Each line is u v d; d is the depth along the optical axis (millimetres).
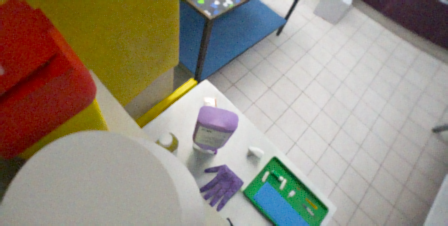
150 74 627
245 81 2036
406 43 2510
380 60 2344
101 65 458
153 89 947
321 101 2024
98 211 111
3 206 107
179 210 115
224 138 595
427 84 2251
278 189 760
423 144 1927
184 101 875
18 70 162
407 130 1978
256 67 2115
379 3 2475
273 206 733
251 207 732
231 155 802
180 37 1888
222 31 1958
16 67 163
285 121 1903
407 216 1636
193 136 654
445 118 2074
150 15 472
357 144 1869
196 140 658
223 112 560
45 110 179
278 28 2106
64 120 198
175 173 163
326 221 726
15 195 110
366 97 2100
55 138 217
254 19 2066
